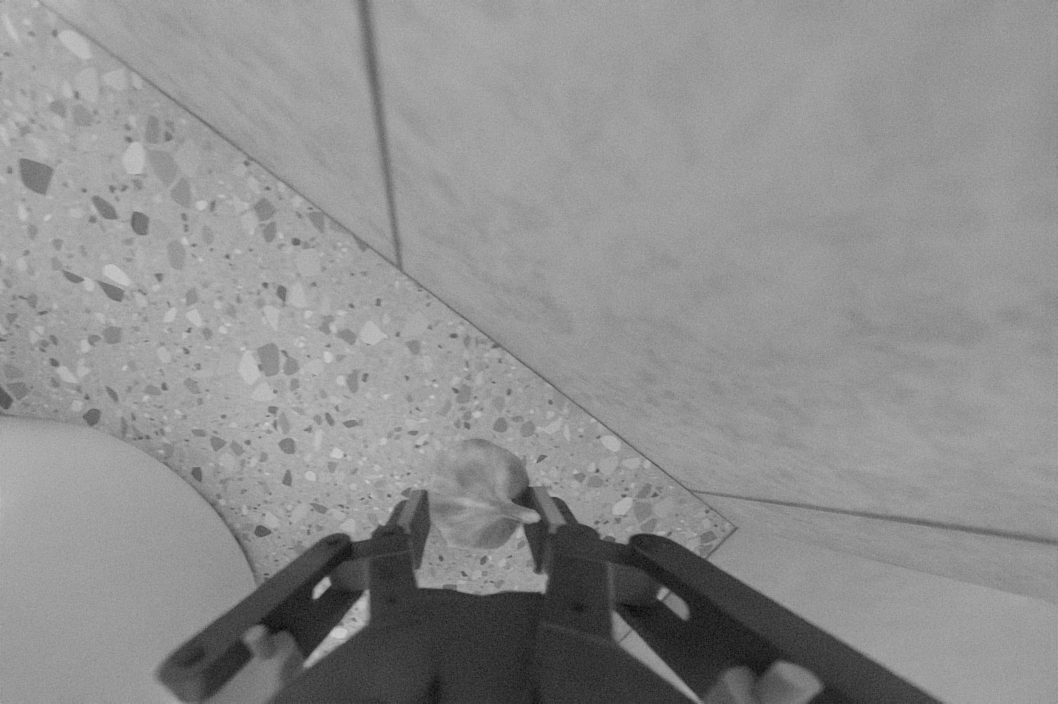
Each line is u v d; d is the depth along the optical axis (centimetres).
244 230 13.0
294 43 6.8
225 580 15.3
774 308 5.9
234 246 13.2
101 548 10.5
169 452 16.1
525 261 8.6
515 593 6.8
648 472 15.9
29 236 13.2
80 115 11.9
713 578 6.3
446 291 12.6
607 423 14.7
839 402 6.8
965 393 5.2
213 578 14.5
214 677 5.8
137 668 10.4
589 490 16.3
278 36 6.8
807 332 5.9
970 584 9.4
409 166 8.0
